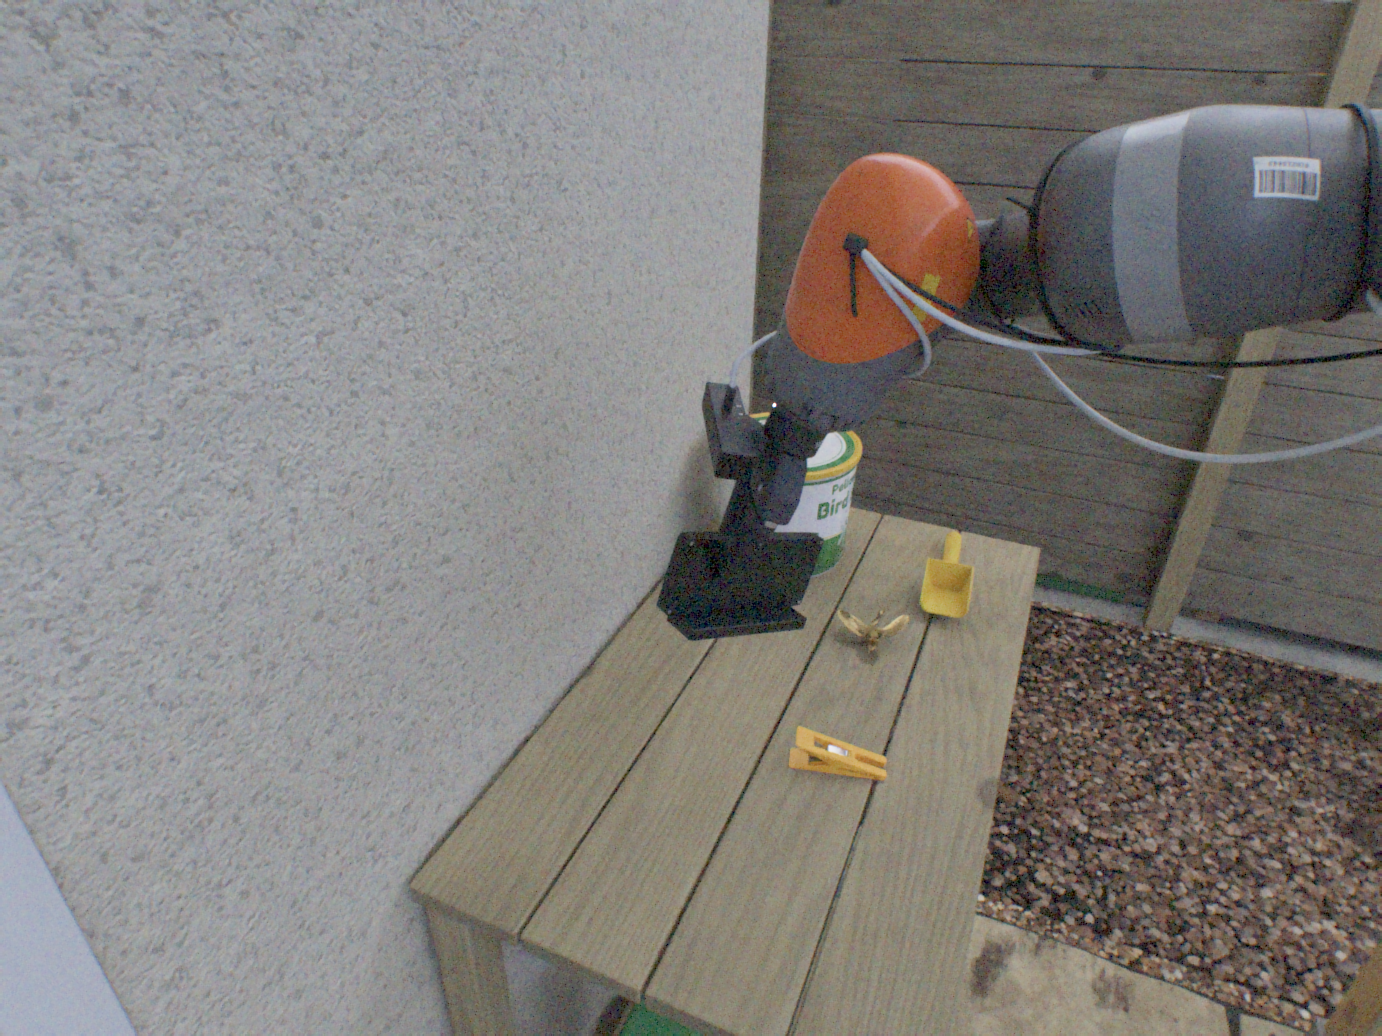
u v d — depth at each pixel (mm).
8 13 373
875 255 604
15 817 441
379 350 619
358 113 557
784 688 1012
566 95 763
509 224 727
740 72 1099
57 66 394
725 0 1014
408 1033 859
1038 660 2392
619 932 744
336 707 659
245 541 547
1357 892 1767
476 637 817
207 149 468
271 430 547
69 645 457
